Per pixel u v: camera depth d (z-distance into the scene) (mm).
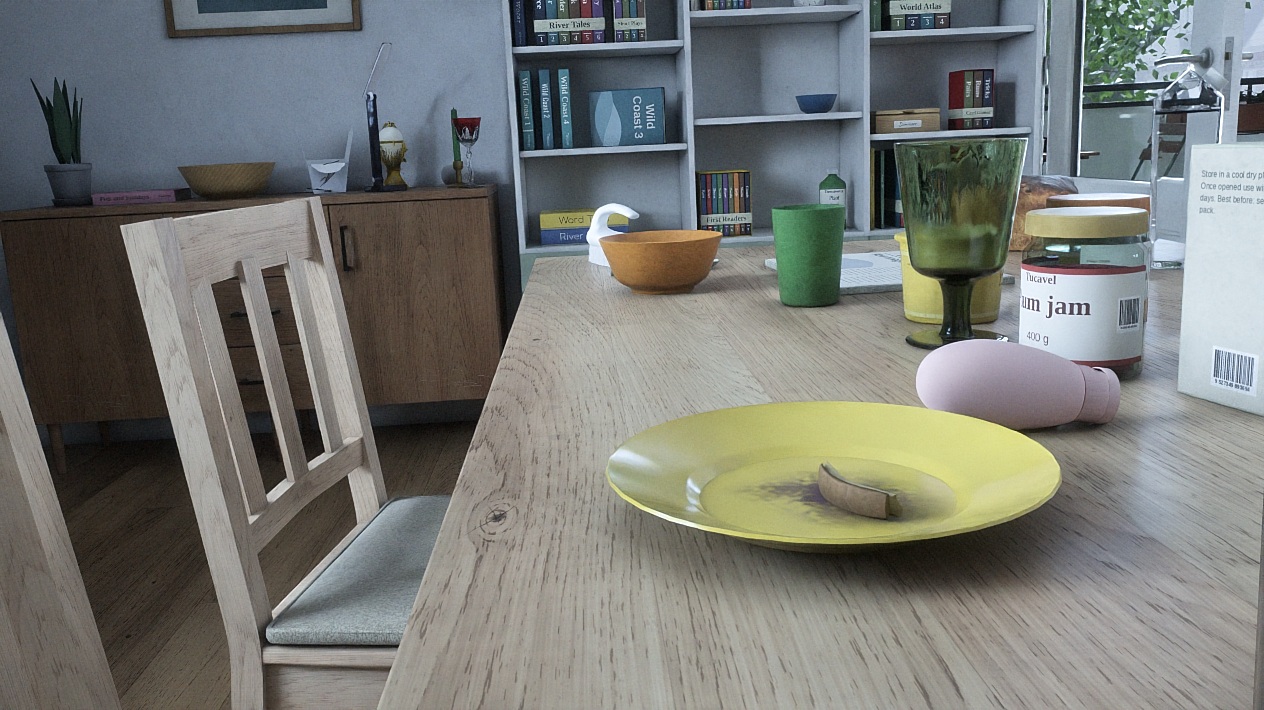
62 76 3266
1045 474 441
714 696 317
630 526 459
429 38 3306
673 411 649
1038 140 3152
